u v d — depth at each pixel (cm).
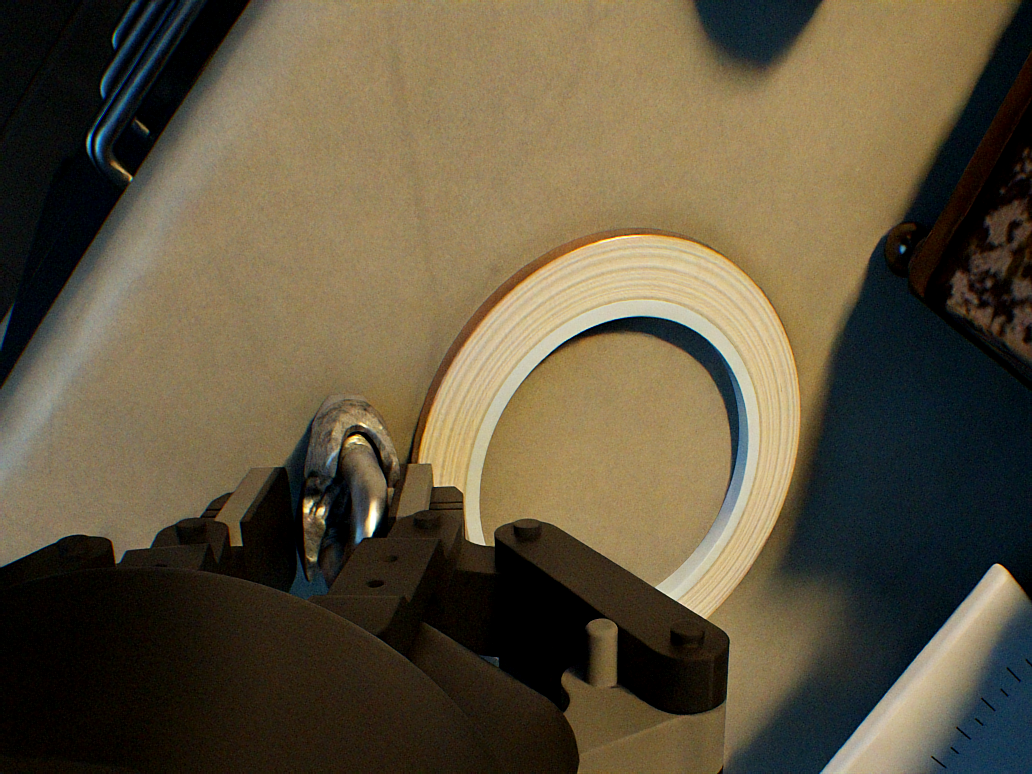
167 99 54.3
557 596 15.0
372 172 19.3
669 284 22.4
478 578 16.7
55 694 6.2
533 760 10.9
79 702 6.1
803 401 26.3
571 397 23.5
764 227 23.3
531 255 21.4
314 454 19.8
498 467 23.6
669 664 12.7
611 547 26.2
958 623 24.5
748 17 20.7
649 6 19.8
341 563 18.9
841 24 21.6
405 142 19.3
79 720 6.0
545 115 20.1
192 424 20.3
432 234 20.3
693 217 22.5
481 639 17.1
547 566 15.5
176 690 6.5
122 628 7.1
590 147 20.7
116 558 21.0
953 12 22.5
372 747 7.2
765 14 20.8
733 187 22.5
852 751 25.3
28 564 15.4
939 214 25.1
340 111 18.5
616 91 20.4
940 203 25.0
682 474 25.9
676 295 22.6
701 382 24.7
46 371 19.1
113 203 51.4
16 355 53.5
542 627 16.9
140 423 19.9
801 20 21.2
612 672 13.6
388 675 8.2
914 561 31.3
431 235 20.3
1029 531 32.8
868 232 24.5
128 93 37.2
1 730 5.8
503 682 12.3
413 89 18.9
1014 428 30.1
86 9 87.4
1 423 19.4
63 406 19.2
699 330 23.3
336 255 19.8
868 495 29.0
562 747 11.4
